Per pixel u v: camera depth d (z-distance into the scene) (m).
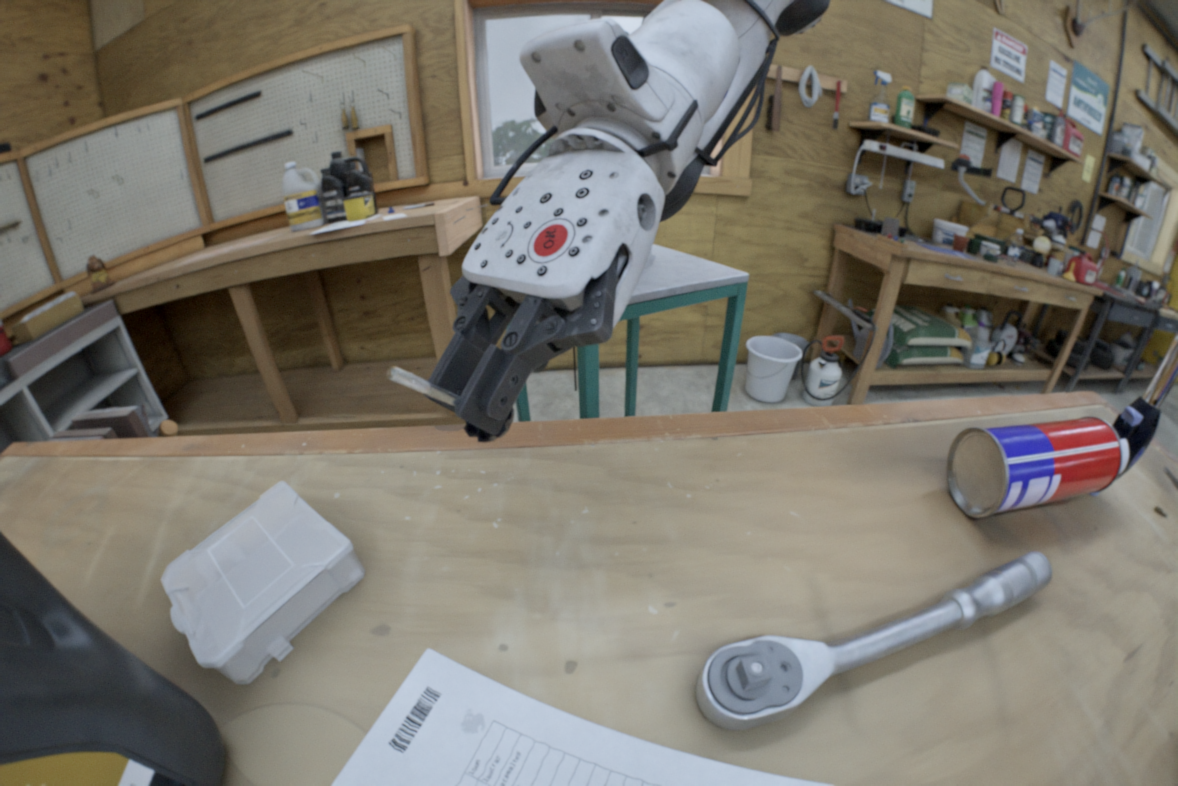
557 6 1.485
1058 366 2.022
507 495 0.289
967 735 0.128
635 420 0.363
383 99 1.498
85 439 0.341
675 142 0.211
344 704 0.160
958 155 1.748
